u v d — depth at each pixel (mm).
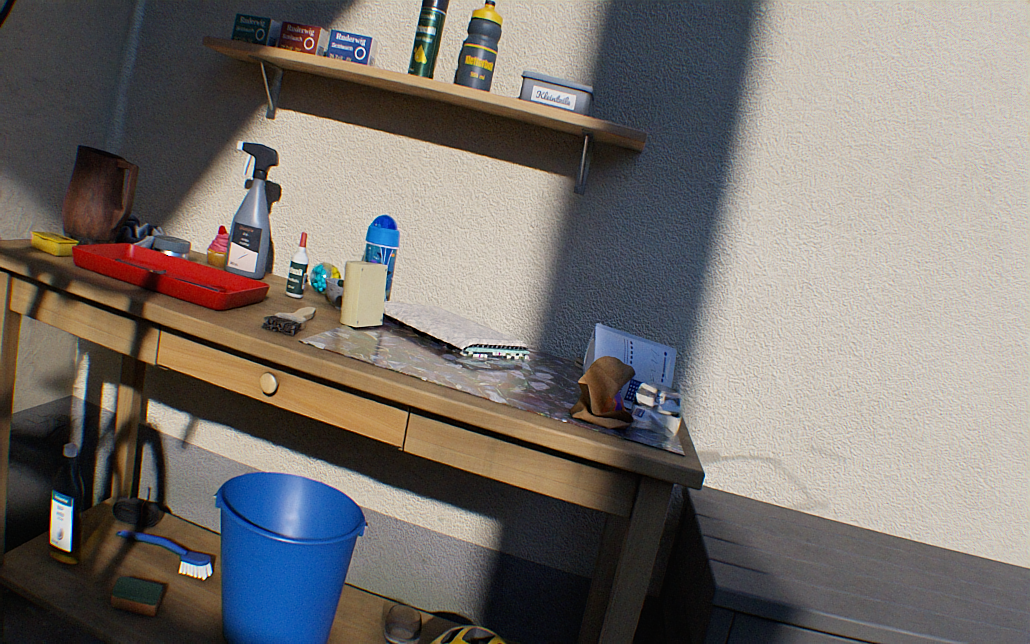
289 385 1148
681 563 1500
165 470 1833
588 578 1698
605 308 1647
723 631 1121
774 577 1184
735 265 1601
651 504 1072
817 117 1551
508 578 1724
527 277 1666
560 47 1618
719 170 1591
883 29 1513
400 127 1680
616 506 1091
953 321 1539
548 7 1615
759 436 1621
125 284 1199
